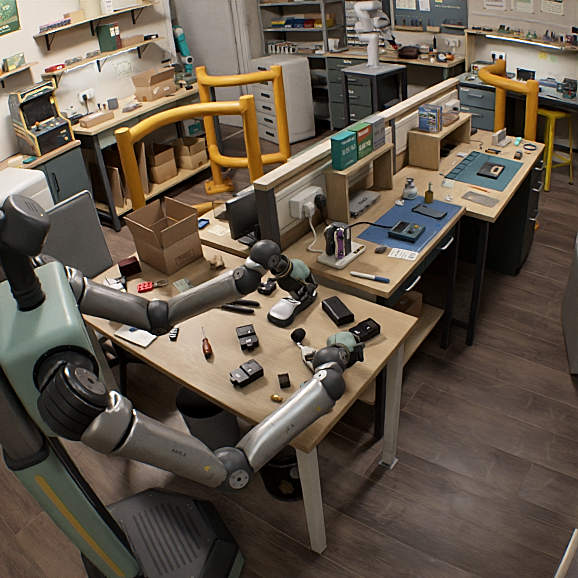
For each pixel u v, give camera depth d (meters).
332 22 4.798
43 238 0.827
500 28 3.835
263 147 5.084
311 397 1.059
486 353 2.429
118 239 3.781
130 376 2.539
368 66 4.004
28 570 1.599
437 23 4.325
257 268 1.295
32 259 1.130
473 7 4.021
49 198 2.820
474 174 2.378
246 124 2.780
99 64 3.826
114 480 2.000
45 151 3.283
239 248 1.990
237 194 2.277
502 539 1.602
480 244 2.158
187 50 4.623
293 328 1.586
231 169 4.673
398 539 1.683
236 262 1.928
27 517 1.821
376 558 1.629
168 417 2.293
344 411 1.315
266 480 1.966
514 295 2.776
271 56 4.888
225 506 1.878
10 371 0.824
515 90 2.872
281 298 1.718
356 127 1.940
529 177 2.542
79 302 1.215
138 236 1.916
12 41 3.107
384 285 1.655
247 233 1.974
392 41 4.146
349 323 1.580
